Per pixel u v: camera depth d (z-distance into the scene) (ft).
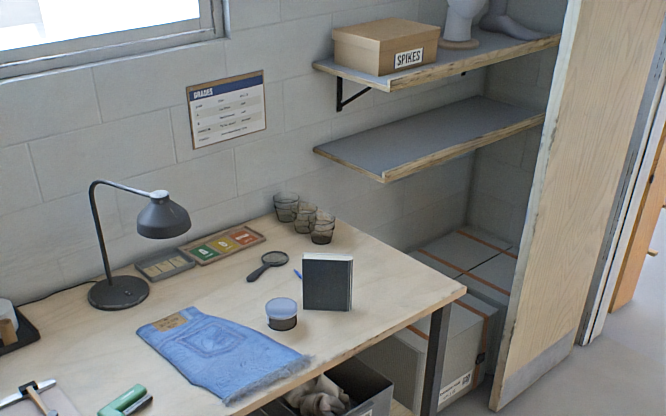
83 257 6.698
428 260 9.805
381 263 7.072
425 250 10.043
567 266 8.400
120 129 6.344
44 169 6.043
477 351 8.911
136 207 6.835
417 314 6.339
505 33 8.362
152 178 6.804
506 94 9.431
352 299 6.521
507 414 8.936
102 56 6.030
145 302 6.491
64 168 6.160
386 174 7.269
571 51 6.229
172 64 6.390
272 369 5.599
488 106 9.221
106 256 6.417
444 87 9.103
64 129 5.998
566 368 9.708
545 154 6.851
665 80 7.885
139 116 6.410
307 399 7.576
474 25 8.884
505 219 10.295
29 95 5.676
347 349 5.882
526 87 9.149
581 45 6.301
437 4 8.314
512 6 8.847
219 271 6.952
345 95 8.000
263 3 6.730
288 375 5.599
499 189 10.162
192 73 6.568
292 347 5.908
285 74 7.296
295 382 5.576
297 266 7.028
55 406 5.243
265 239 7.475
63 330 6.124
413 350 8.143
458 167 10.139
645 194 9.598
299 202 8.267
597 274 9.430
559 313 8.915
